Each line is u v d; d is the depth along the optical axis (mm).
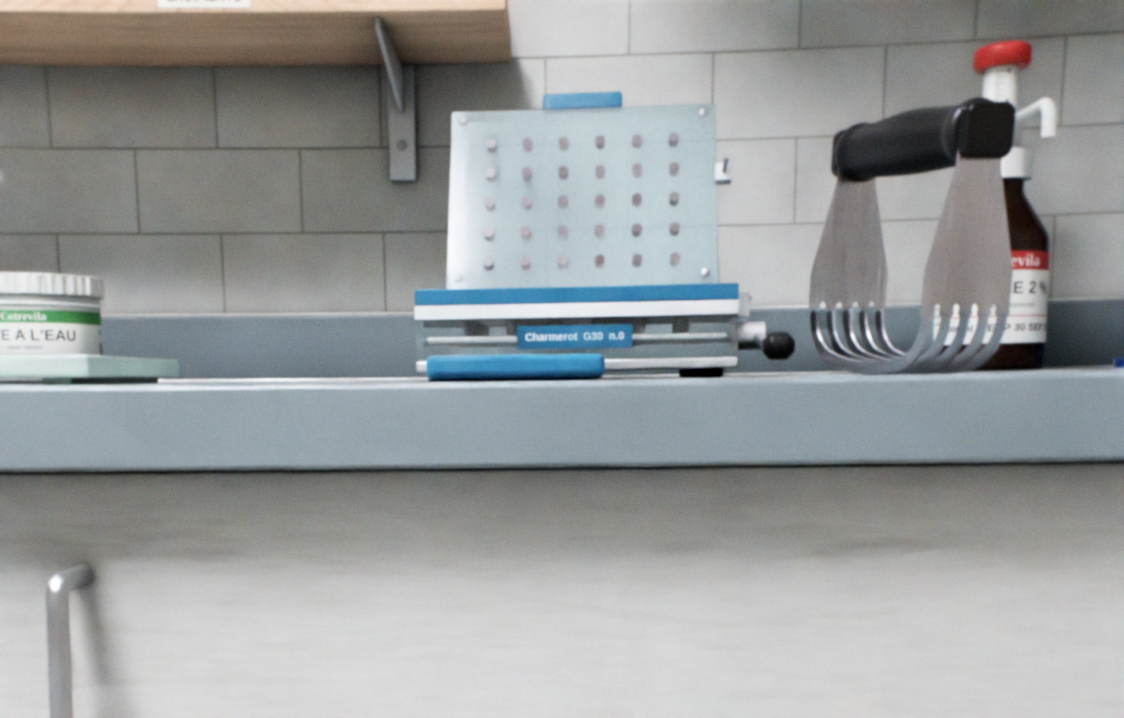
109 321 1216
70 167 1213
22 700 654
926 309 658
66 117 1209
